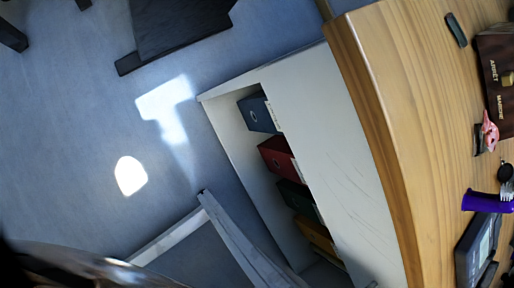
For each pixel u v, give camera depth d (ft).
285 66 0.788
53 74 2.153
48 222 1.954
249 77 1.230
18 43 1.787
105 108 2.374
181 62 2.703
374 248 0.781
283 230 2.717
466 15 0.677
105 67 2.395
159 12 1.458
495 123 0.650
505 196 0.477
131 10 1.211
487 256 0.616
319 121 0.759
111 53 2.426
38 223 1.891
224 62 2.875
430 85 0.551
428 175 0.535
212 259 2.646
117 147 2.393
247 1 3.018
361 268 0.943
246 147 2.636
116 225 2.293
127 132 2.447
